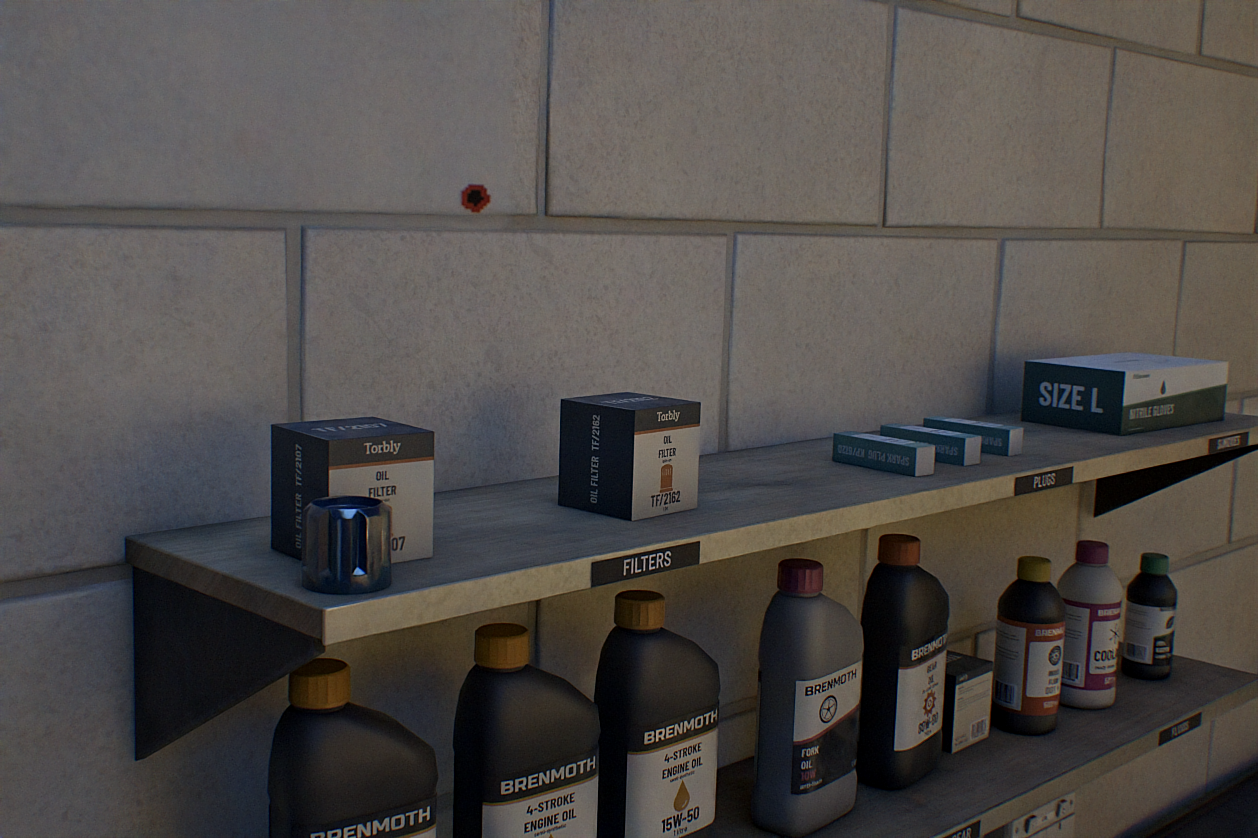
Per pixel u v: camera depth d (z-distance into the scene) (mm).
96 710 958
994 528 1715
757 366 1383
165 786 999
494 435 1166
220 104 969
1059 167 1723
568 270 1201
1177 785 2159
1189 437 1536
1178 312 1988
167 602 928
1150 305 1922
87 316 923
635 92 1230
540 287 1182
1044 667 1505
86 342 924
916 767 1369
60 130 897
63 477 924
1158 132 1884
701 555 1006
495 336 1156
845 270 1461
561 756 1037
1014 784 1385
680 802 1145
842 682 1266
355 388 1069
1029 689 1508
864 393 1507
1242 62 2029
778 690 1239
